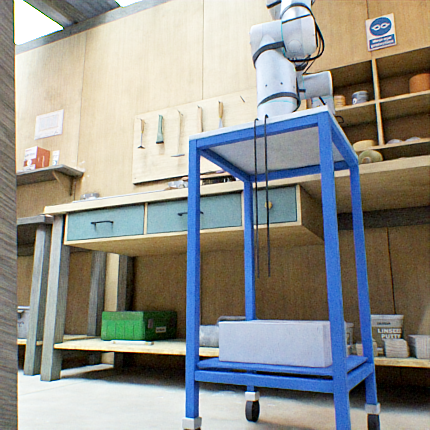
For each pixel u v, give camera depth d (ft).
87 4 12.283
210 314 8.401
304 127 3.554
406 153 7.081
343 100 7.521
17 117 12.149
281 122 3.619
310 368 3.291
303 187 5.936
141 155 9.838
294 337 3.443
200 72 9.682
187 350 3.621
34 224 8.291
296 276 7.820
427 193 6.239
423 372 6.666
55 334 7.176
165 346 6.706
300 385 3.128
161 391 6.191
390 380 6.839
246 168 4.849
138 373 7.911
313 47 4.399
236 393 6.051
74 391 6.182
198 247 3.831
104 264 9.629
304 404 5.360
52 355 7.075
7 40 2.359
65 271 7.515
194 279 3.722
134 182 9.770
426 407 5.204
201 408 5.137
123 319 7.695
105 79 10.938
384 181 5.654
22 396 5.824
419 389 6.369
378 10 8.158
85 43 11.543
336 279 3.148
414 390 6.291
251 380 3.310
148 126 9.920
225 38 9.571
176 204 6.528
